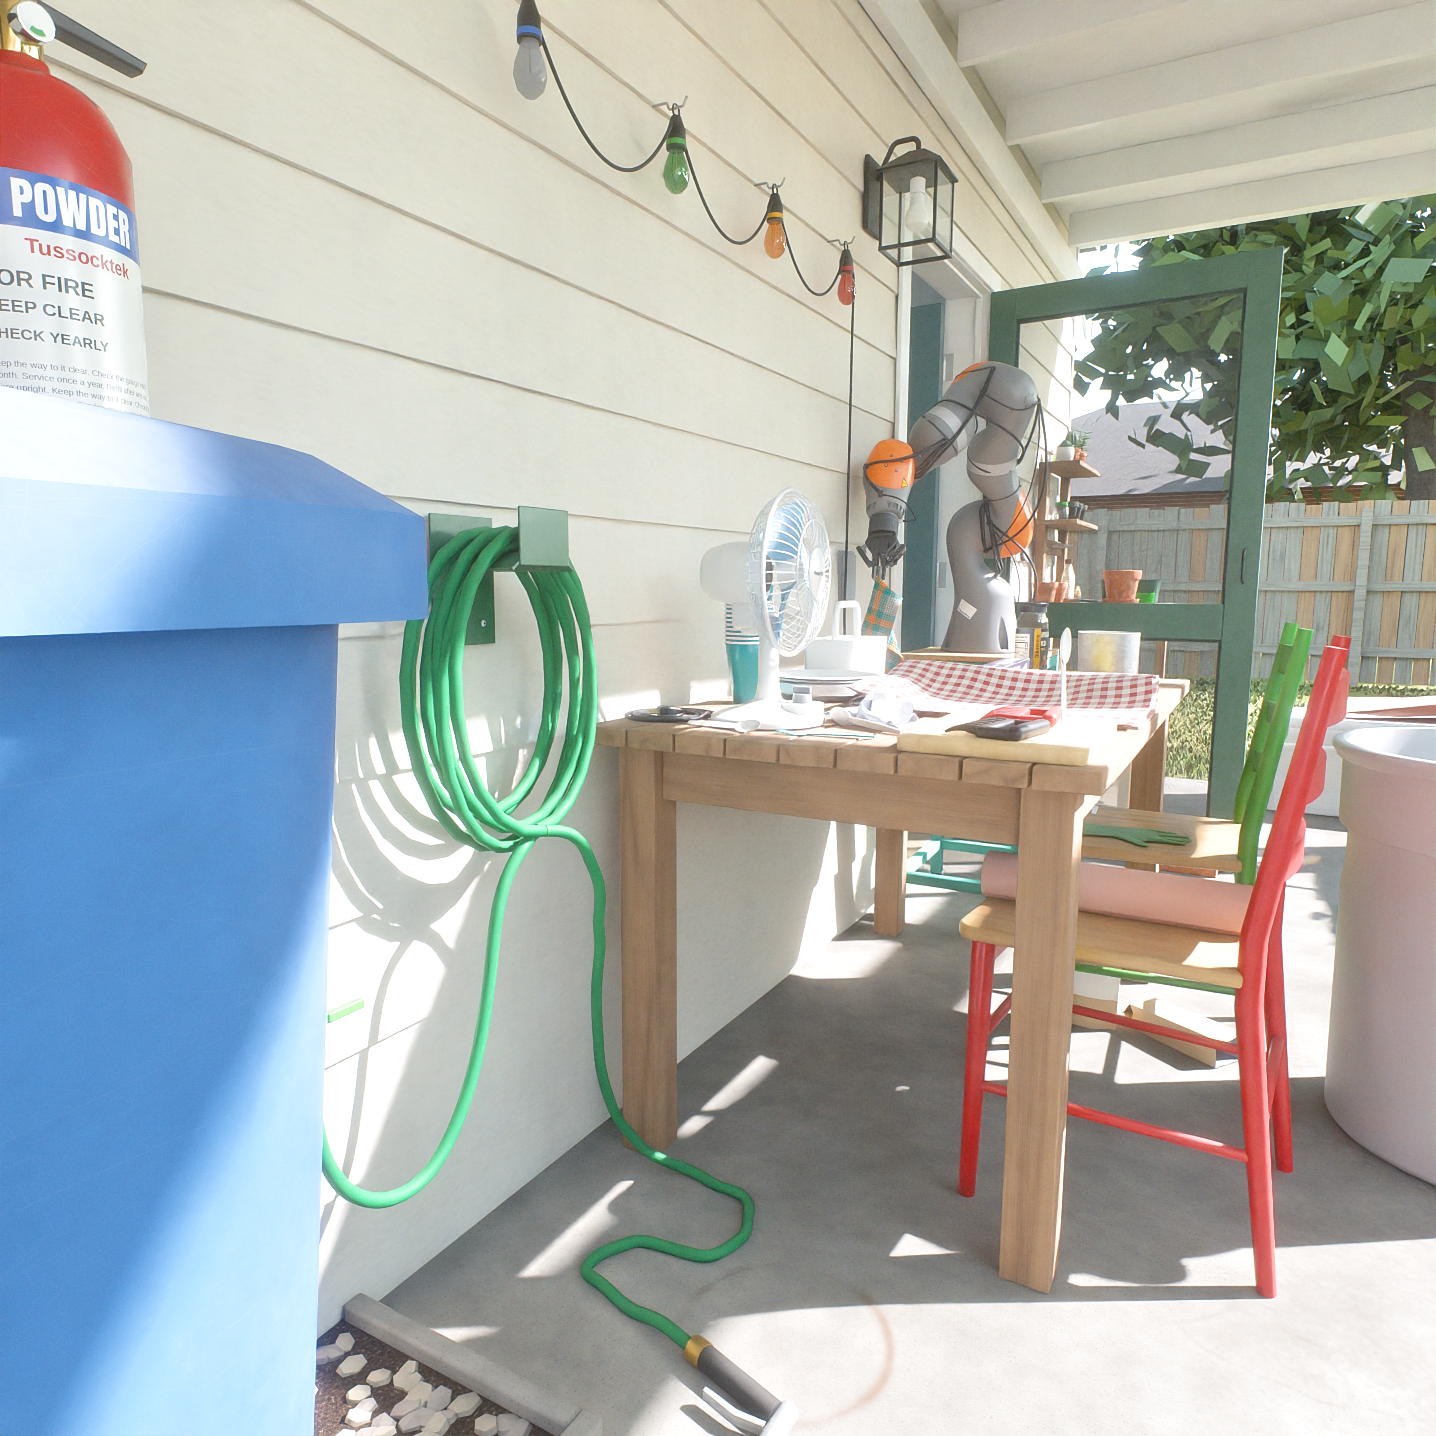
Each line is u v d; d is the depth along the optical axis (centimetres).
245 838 24.4
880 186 245.9
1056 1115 131.6
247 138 104.3
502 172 138.5
